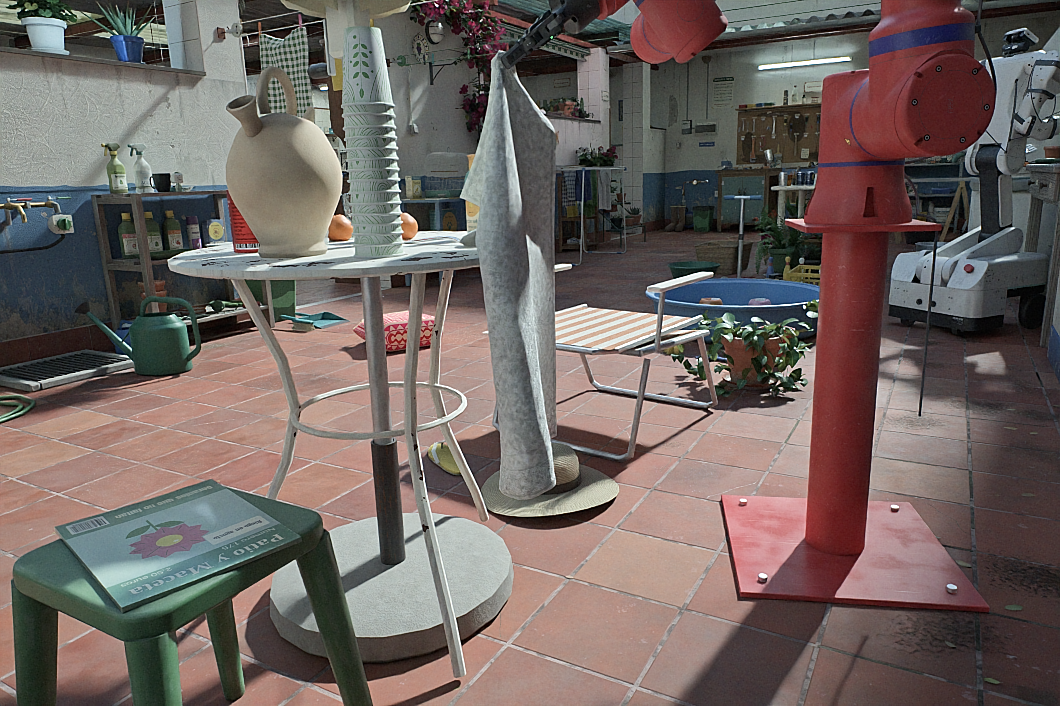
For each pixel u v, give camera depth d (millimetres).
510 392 1141
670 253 7773
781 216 6052
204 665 1300
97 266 3822
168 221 4014
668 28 1168
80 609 797
